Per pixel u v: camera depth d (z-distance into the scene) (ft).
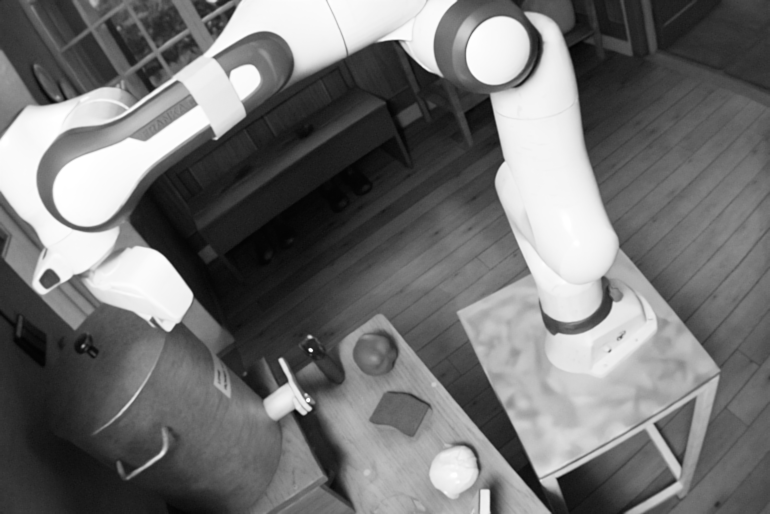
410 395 3.292
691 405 4.981
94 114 1.362
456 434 2.991
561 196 2.179
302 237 9.479
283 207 8.770
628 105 8.737
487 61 1.558
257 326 8.313
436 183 9.123
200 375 2.256
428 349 6.830
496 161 8.949
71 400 1.989
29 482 1.865
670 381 2.822
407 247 8.289
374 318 3.847
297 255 9.176
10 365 2.286
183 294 1.806
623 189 7.445
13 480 1.761
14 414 2.075
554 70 1.877
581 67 10.102
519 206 2.494
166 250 7.649
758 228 6.042
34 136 1.403
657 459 4.759
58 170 1.210
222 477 2.333
